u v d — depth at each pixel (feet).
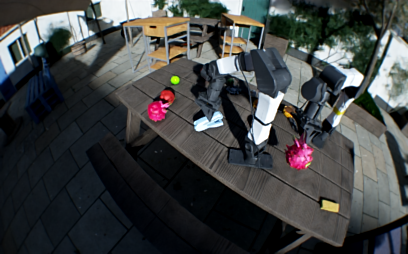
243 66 1.370
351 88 1.381
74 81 8.030
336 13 6.918
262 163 1.971
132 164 2.857
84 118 5.599
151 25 5.329
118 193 2.380
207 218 3.436
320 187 1.694
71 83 7.861
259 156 1.835
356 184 3.760
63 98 6.431
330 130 2.003
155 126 2.389
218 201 3.789
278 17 10.478
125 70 8.688
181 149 2.135
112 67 9.120
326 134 2.172
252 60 1.166
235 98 2.995
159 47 11.621
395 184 3.101
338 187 1.649
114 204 3.386
